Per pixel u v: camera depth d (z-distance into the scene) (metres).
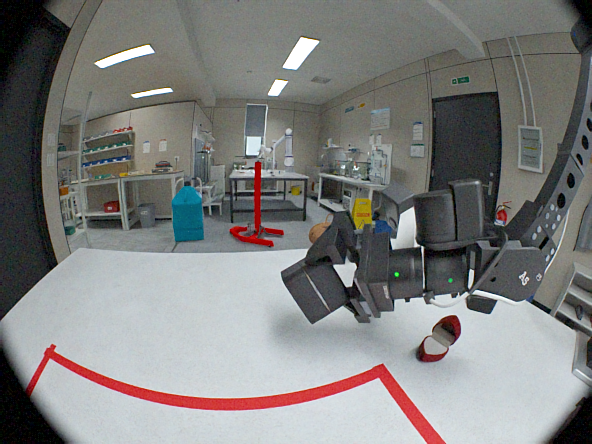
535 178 1.006
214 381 0.163
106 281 0.271
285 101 5.708
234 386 0.164
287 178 3.338
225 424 0.107
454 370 0.161
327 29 1.912
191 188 2.490
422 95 2.389
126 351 0.147
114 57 1.317
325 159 5.898
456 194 0.143
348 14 1.518
